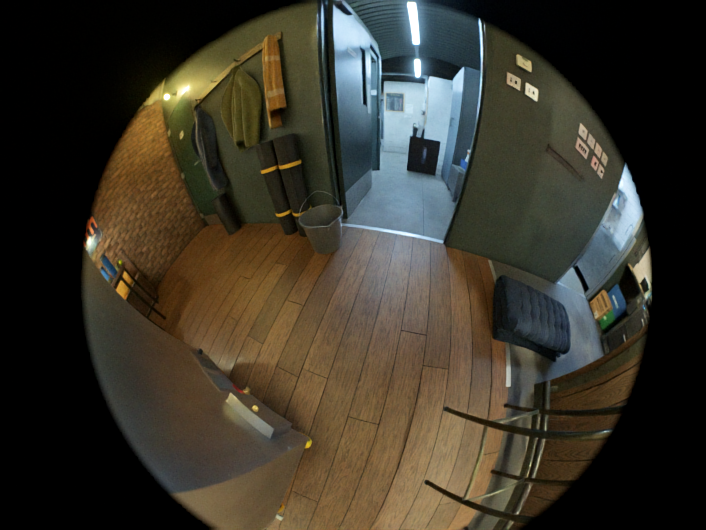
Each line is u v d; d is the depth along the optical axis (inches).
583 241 17.79
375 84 45.08
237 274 40.50
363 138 45.54
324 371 25.98
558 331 18.21
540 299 23.20
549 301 22.61
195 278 40.65
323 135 27.79
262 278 39.14
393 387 24.17
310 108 21.76
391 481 13.25
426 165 88.88
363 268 40.15
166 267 44.84
